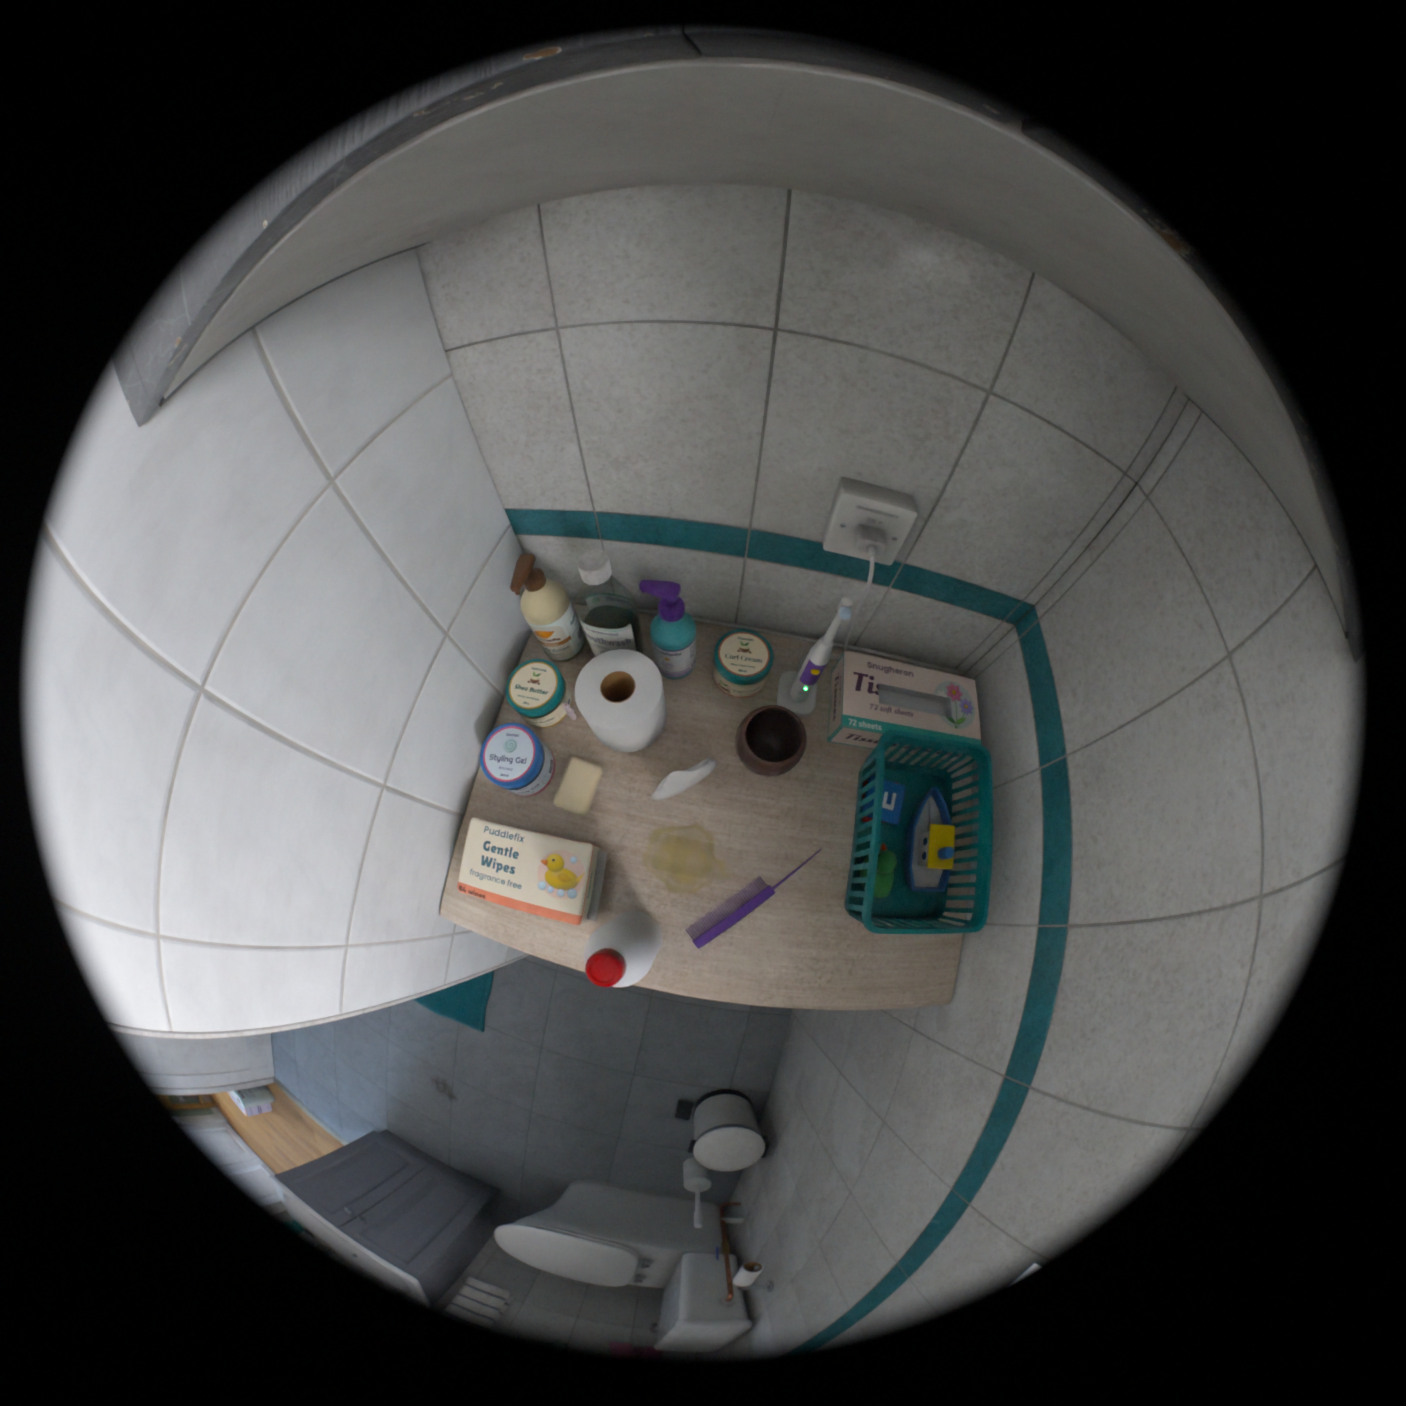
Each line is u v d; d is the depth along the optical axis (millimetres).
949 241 120
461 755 515
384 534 302
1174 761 179
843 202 121
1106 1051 117
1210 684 141
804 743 487
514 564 566
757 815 531
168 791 98
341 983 251
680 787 528
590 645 587
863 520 383
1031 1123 133
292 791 231
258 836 186
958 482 332
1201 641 153
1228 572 108
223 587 141
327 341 138
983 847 409
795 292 210
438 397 299
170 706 104
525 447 403
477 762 560
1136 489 217
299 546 206
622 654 524
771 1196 472
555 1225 361
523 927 459
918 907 463
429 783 445
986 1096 225
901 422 297
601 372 310
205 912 110
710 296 227
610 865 501
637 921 394
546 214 148
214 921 116
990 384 224
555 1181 663
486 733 577
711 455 388
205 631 132
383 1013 943
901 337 220
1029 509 321
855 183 73
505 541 525
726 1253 296
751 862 504
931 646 594
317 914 243
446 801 486
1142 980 127
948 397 255
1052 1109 124
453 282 198
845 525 395
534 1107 849
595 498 470
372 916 326
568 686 592
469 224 135
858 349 245
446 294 210
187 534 96
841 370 268
